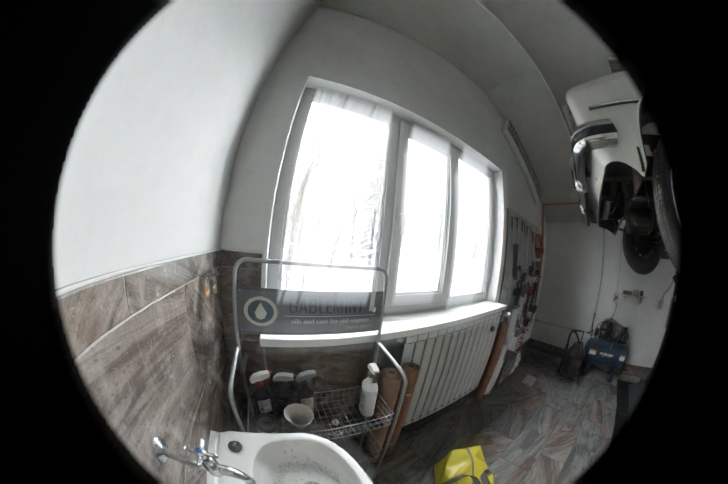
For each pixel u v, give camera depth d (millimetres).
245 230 724
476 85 1462
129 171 110
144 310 165
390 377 784
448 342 1104
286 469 291
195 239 424
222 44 179
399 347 1008
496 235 1637
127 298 121
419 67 1095
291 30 564
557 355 1788
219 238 655
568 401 781
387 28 956
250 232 734
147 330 162
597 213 730
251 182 721
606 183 474
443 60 1235
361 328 791
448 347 1115
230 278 693
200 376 342
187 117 225
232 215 695
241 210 711
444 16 690
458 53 1104
